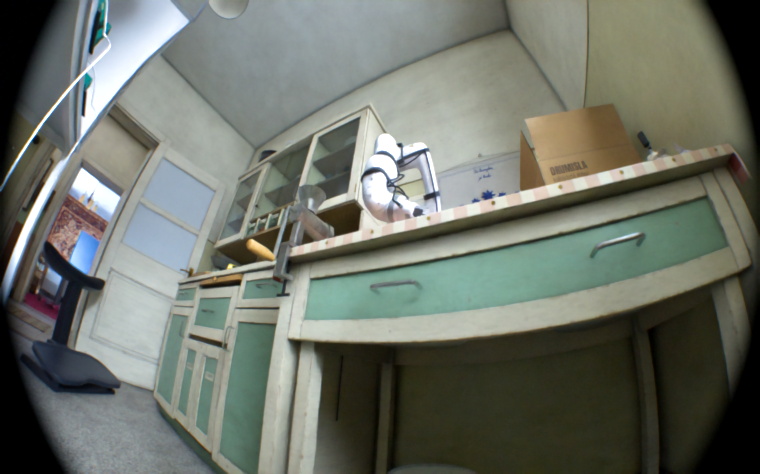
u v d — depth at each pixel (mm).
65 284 2407
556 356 764
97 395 757
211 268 2401
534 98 1320
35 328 880
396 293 480
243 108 2667
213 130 2614
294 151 1840
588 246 334
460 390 891
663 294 230
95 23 239
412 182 1505
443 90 1769
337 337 490
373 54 2156
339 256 586
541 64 1337
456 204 1278
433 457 807
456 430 822
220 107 2630
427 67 2031
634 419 497
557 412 672
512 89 1439
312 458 441
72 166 1906
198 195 2233
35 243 1352
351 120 1531
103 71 564
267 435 455
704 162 218
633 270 276
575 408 643
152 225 1779
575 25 724
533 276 366
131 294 1490
